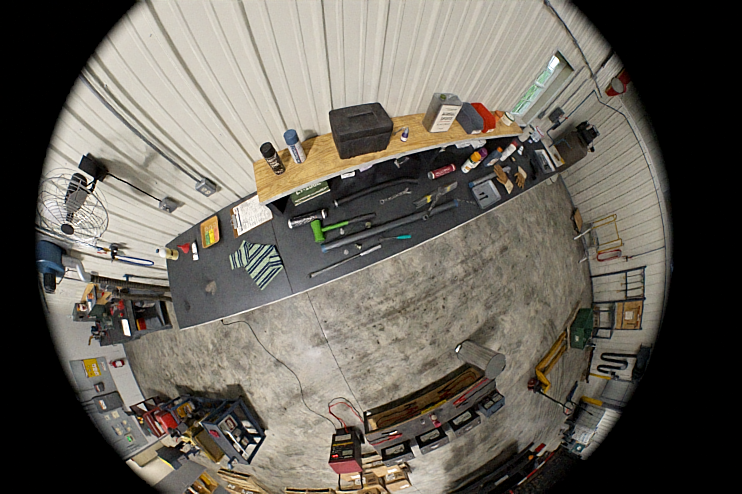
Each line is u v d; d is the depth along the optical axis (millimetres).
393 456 954
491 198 1155
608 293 1223
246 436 1114
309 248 1065
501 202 1156
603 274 1455
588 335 1204
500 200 1159
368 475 1158
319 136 927
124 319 907
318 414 1604
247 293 998
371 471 1213
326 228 1052
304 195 1067
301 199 1083
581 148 1304
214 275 1014
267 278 1020
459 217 1119
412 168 1191
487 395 1244
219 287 998
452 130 965
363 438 1458
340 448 1161
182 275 1002
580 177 1859
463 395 1263
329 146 910
